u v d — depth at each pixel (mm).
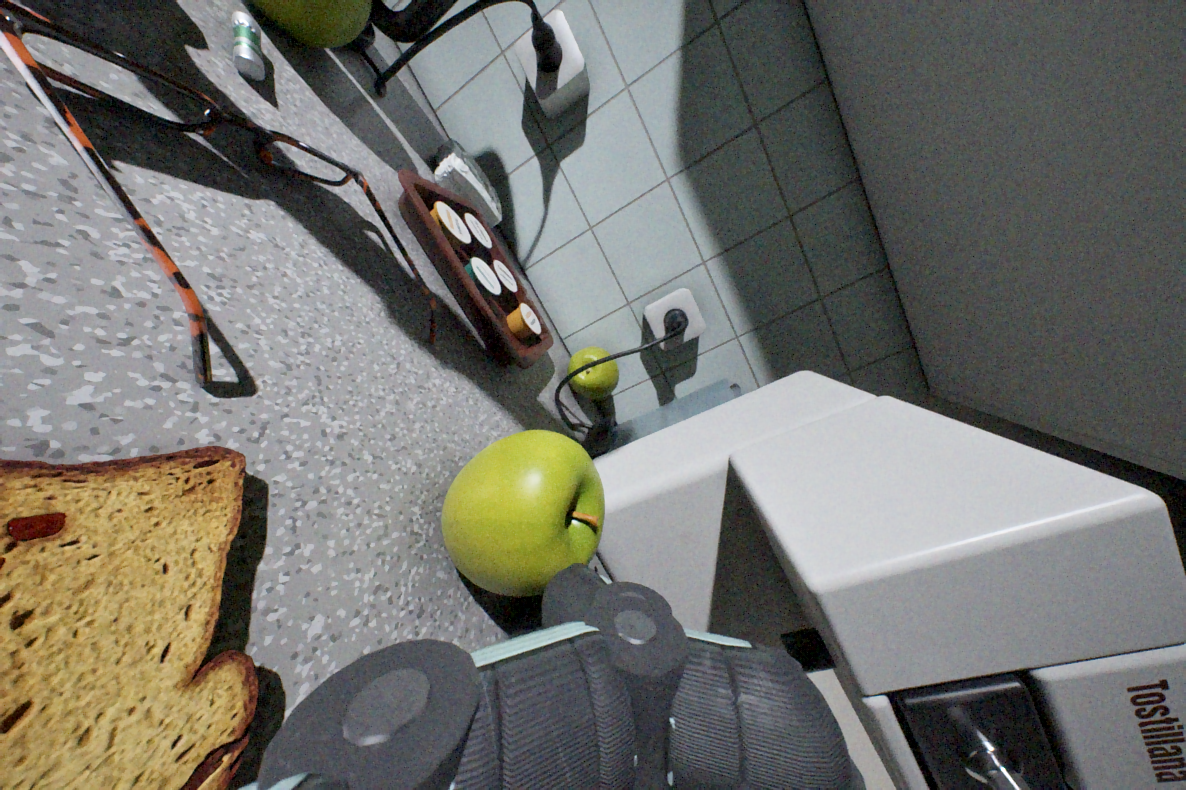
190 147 144
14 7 95
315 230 187
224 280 133
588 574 101
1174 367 251
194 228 131
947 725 117
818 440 185
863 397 203
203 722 79
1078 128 241
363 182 214
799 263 483
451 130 495
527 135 483
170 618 81
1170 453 277
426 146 402
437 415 209
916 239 408
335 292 180
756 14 410
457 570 171
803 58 416
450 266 282
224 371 119
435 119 483
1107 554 97
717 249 493
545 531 136
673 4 418
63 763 63
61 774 62
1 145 96
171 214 126
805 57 415
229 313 129
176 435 101
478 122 487
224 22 195
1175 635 99
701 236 490
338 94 273
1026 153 274
